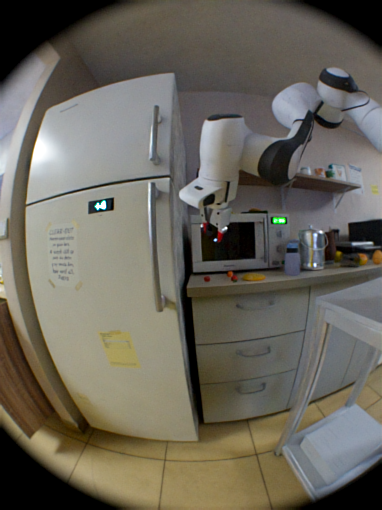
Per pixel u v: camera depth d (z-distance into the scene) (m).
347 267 0.651
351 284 0.598
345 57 0.432
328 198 1.168
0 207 0.363
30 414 0.301
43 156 0.389
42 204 0.406
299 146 0.276
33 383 0.413
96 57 0.487
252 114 1.081
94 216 0.425
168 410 0.491
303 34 0.382
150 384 0.476
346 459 0.196
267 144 0.274
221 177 0.306
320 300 0.365
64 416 0.453
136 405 0.483
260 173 0.314
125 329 0.456
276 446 0.439
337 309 0.307
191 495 0.247
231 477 0.340
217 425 0.668
